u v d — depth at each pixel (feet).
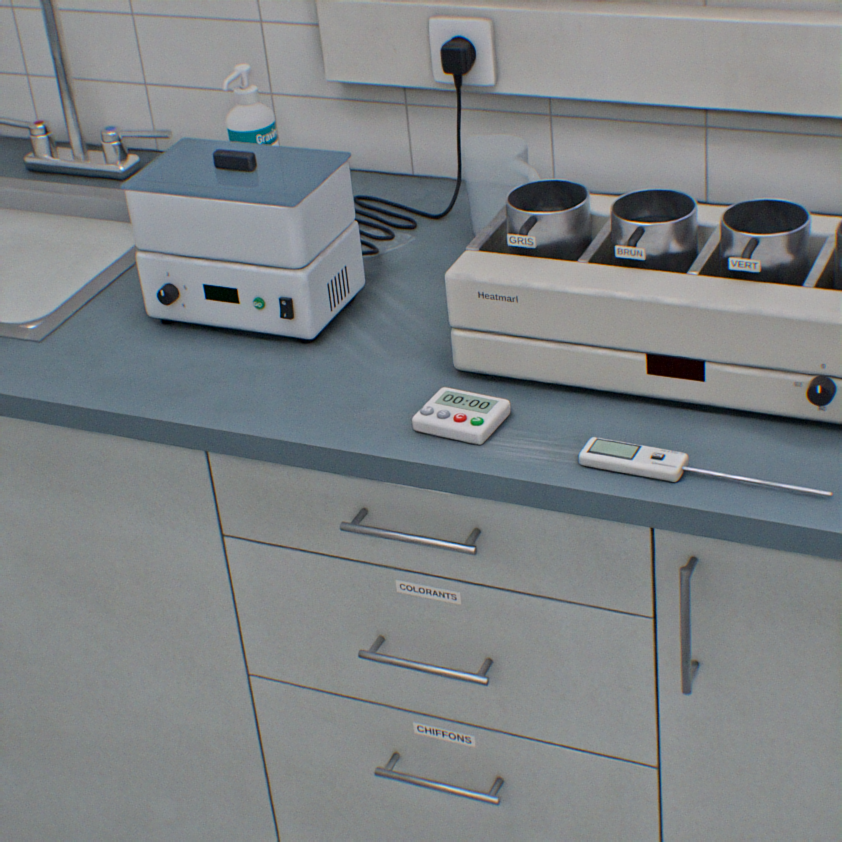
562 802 6.270
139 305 6.695
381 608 6.140
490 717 6.197
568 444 5.558
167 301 6.363
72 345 6.462
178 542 6.402
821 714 5.559
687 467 5.325
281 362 6.200
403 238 6.989
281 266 6.134
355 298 6.575
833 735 5.583
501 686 6.093
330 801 6.816
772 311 5.344
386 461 5.601
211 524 6.279
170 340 6.423
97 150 8.120
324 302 6.281
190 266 6.304
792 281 5.590
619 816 6.185
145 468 6.270
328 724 6.583
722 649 5.589
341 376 6.073
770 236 5.488
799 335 5.339
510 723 6.171
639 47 6.632
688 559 5.457
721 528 5.185
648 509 5.262
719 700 5.707
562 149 7.156
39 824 7.748
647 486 5.312
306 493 6.000
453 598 5.967
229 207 6.088
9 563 6.877
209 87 7.733
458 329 5.883
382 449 5.636
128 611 6.727
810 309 5.325
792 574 5.320
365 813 6.765
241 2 7.433
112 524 6.503
